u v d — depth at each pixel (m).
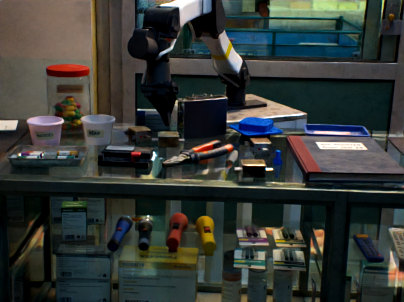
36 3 2.981
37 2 2.980
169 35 1.692
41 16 2.995
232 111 2.153
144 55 1.635
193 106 1.800
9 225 1.720
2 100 3.098
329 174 1.508
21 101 3.097
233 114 2.114
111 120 1.728
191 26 1.913
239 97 2.175
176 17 1.705
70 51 3.030
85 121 1.714
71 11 2.985
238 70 2.111
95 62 3.124
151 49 1.644
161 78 1.695
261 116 2.097
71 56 3.036
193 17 1.821
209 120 1.832
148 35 1.644
